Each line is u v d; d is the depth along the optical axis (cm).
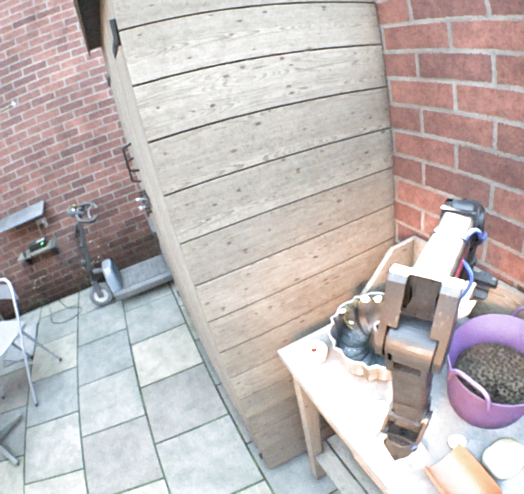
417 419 48.2
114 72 104.2
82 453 154.2
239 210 81.2
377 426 64.6
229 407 174.6
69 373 213.6
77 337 249.8
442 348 32.9
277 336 102.5
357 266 105.8
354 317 89.8
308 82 75.7
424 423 50.4
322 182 88.2
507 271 70.5
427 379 38.9
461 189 76.8
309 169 85.0
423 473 52.0
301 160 83.1
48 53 221.3
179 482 136.9
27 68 218.0
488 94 58.7
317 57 74.0
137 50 57.8
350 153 88.5
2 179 242.8
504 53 50.3
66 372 214.8
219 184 76.6
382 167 95.1
